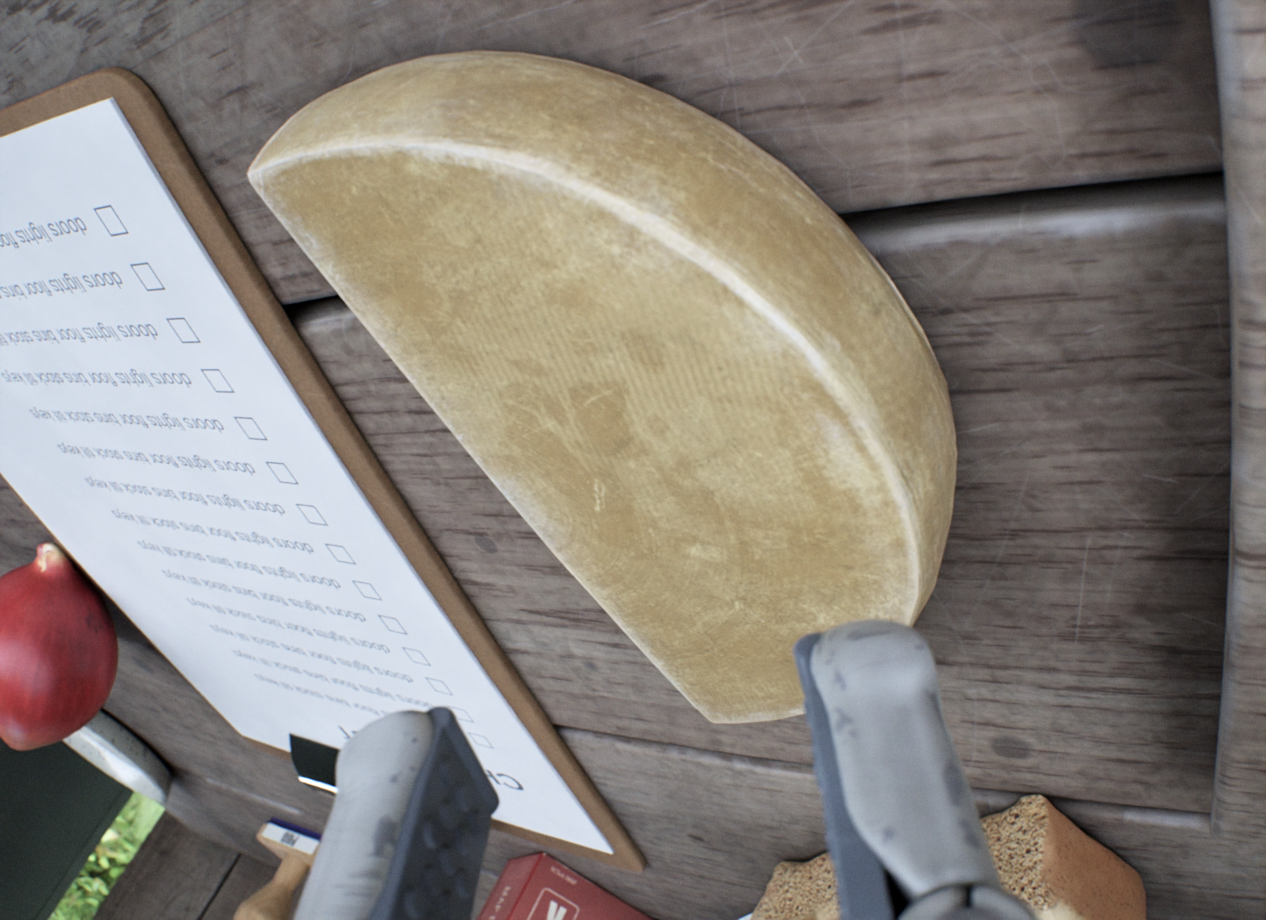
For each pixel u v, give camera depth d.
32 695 0.381
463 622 0.283
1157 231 0.125
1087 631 0.187
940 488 0.151
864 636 0.101
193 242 0.204
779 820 0.303
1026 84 0.119
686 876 0.373
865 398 0.133
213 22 0.163
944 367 0.157
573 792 0.345
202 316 0.223
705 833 0.334
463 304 0.144
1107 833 0.236
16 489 0.369
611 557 0.176
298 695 0.391
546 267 0.133
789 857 0.321
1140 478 0.156
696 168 0.128
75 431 0.302
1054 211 0.133
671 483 0.155
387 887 0.091
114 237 0.215
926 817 0.082
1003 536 0.178
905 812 0.082
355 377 0.224
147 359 0.248
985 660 0.206
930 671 0.097
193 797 0.698
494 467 0.170
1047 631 0.191
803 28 0.126
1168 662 0.183
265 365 0.227
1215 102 0.110
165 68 0.176
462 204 0.131
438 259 0.140
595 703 0.294
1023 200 0.138
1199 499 0.153
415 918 0.093
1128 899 0.229
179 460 0.283
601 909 0.422
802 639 0.105
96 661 0.402
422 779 0.103
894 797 0.084
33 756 0.844
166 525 0.323
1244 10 0.086
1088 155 0.122
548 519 0.175
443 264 0.140
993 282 0.142
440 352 0.154
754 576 0.166
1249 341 0.111
